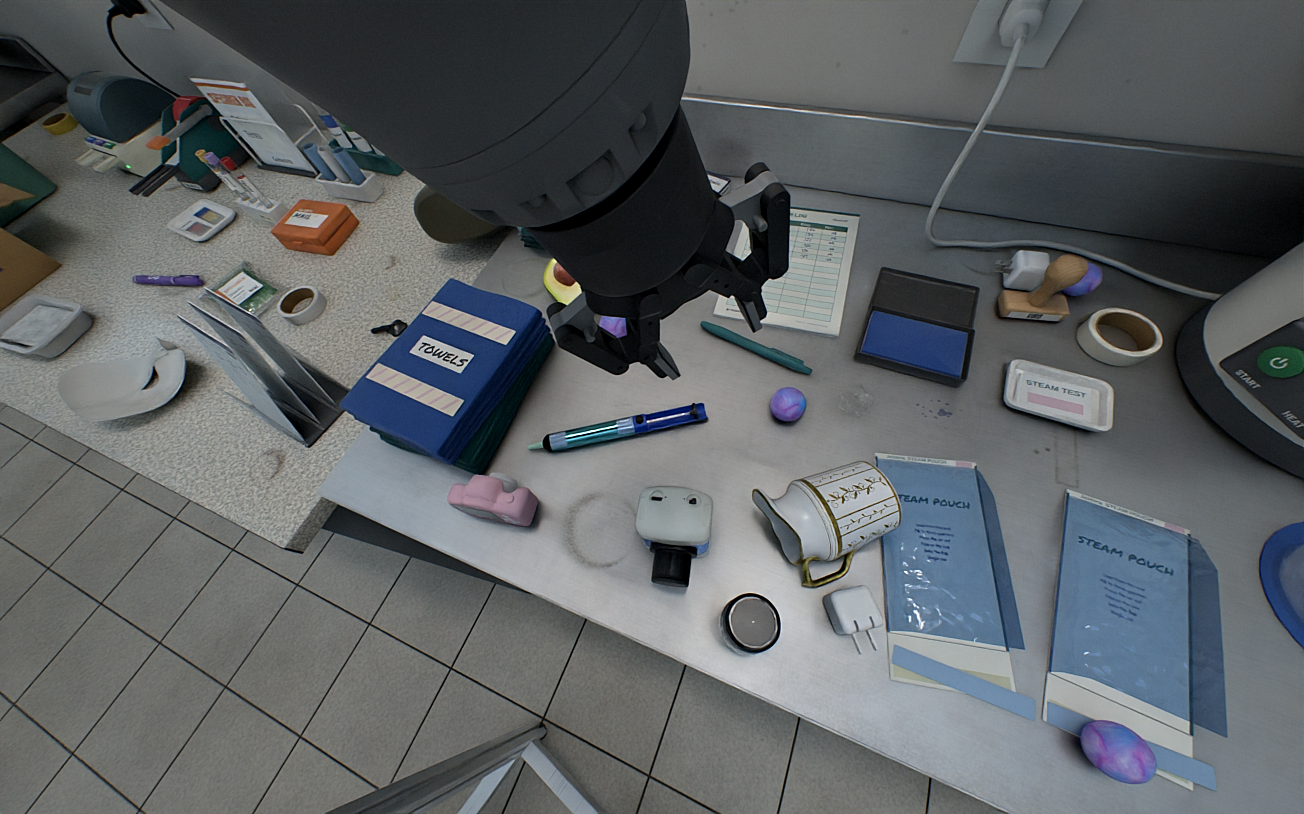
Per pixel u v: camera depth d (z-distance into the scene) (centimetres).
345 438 56.4
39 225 87.3
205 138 83.9
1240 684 33.0
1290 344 34.6
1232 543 37.3
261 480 54.8
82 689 129.3
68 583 145.4
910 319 49.3
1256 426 39.1
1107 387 43.3
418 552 75.4
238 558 143.2
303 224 72.3
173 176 90.5
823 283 54.2
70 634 137.3
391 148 11.4
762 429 46.6
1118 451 41.7
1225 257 50.4
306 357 63.5
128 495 158.8
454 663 122.3
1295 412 35.4
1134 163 47.1
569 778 97.5
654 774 106.3
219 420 59.9
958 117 50.8
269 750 117.1
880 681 35.4
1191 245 51.4
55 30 99.7
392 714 118.0
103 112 82.6
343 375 61.3
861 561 39.6
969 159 52.5
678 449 46.5
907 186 57.7
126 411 59.4
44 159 99.8
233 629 132.8
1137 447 41.7
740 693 112.0
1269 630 34.3
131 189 79.5
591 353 25.1
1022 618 36.4
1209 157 44.5
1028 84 46.2
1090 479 40.8
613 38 9.9
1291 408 35.6
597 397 50.5
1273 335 35.4
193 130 82.1
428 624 127.6
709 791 103.7
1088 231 54.2
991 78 46.9
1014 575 37.9
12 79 113.1
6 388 67.1
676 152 15.0
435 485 47.6
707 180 18.0
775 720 108.7
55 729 125.0
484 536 44.4
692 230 17.5
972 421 44.6
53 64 111.6
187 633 133.7
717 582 40.1
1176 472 40.3
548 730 112.6
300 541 52.1
